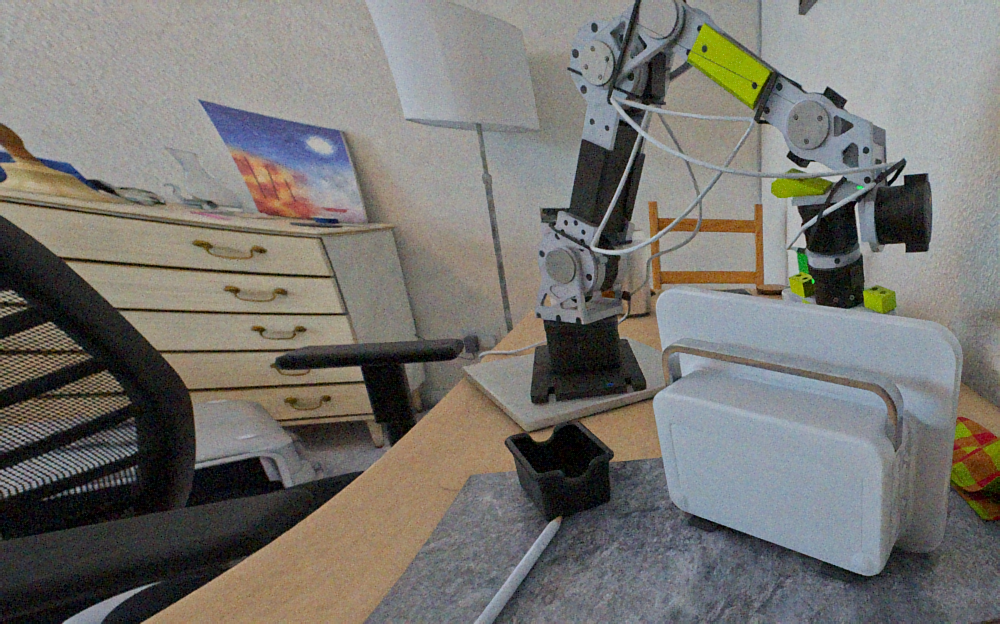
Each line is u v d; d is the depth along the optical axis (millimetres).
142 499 899
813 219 521
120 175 2012
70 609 779
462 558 375
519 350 813
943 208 835
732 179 2423
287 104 1998
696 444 383
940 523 372
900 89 962
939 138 835
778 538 385
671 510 438
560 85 2141
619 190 587
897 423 320
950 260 822
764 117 519
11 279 843
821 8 1400
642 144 627
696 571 371
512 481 472
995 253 707
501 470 496
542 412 588
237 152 1984
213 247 1711
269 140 1992
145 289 1723
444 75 1701
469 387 685
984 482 484
